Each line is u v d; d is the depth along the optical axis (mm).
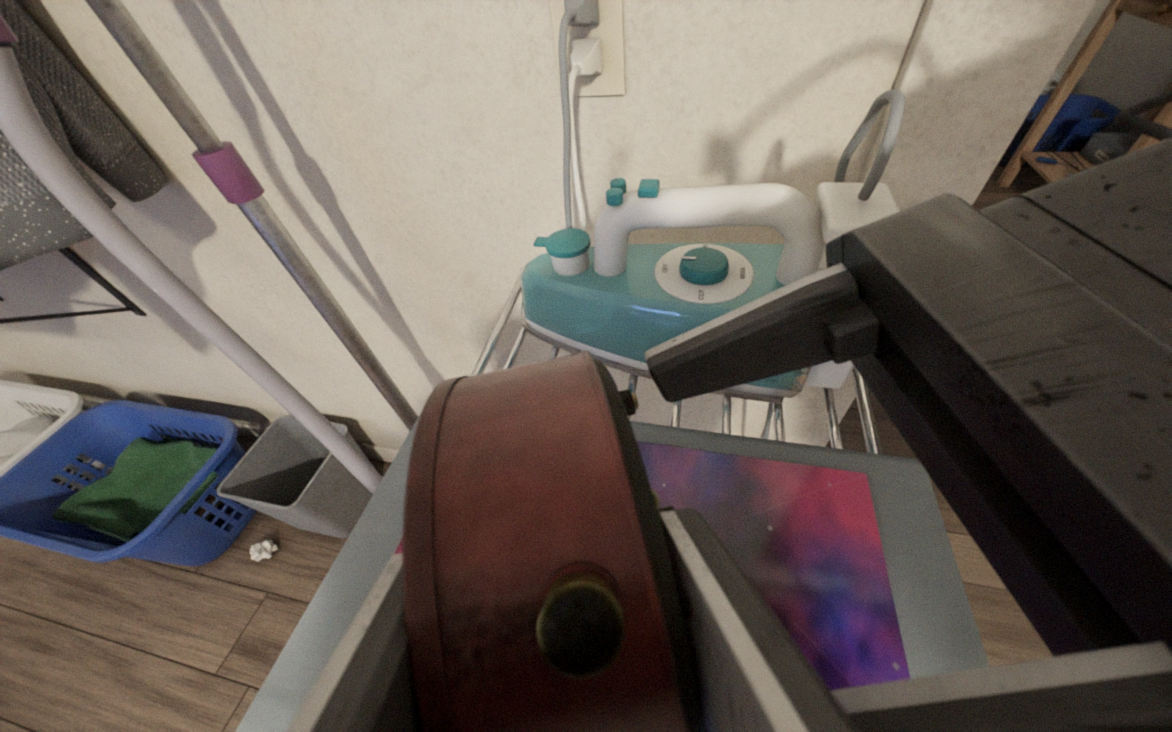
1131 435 61
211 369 1159
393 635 61
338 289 784
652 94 437
